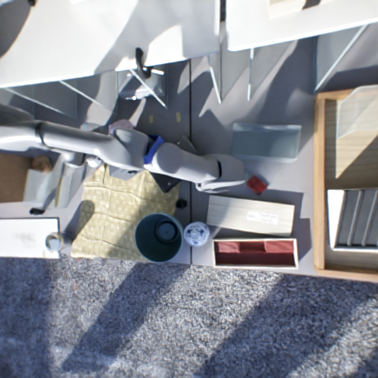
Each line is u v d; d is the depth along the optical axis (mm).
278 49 636
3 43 552
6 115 342
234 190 675
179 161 418
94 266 1584
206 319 1370
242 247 666
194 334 1397
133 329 1506
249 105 659
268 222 630
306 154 620
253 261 657
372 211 512
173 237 712
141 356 1494
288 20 382
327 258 602
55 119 851
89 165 800
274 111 641
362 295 1163
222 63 679
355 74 588
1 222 924
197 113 702
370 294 1142
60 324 1672
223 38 677
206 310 1384
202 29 421
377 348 1143
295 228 631
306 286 1214
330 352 1198
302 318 1239
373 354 1145
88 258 1602
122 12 466
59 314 1690
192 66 704
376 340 1153
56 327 1680
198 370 1394
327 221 601
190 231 648
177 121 719
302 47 620
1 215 931
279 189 640
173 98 723
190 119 716
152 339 1469
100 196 802
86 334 1627
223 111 680
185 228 659
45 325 1711
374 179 572
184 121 714
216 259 686
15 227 905
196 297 1384
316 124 592
